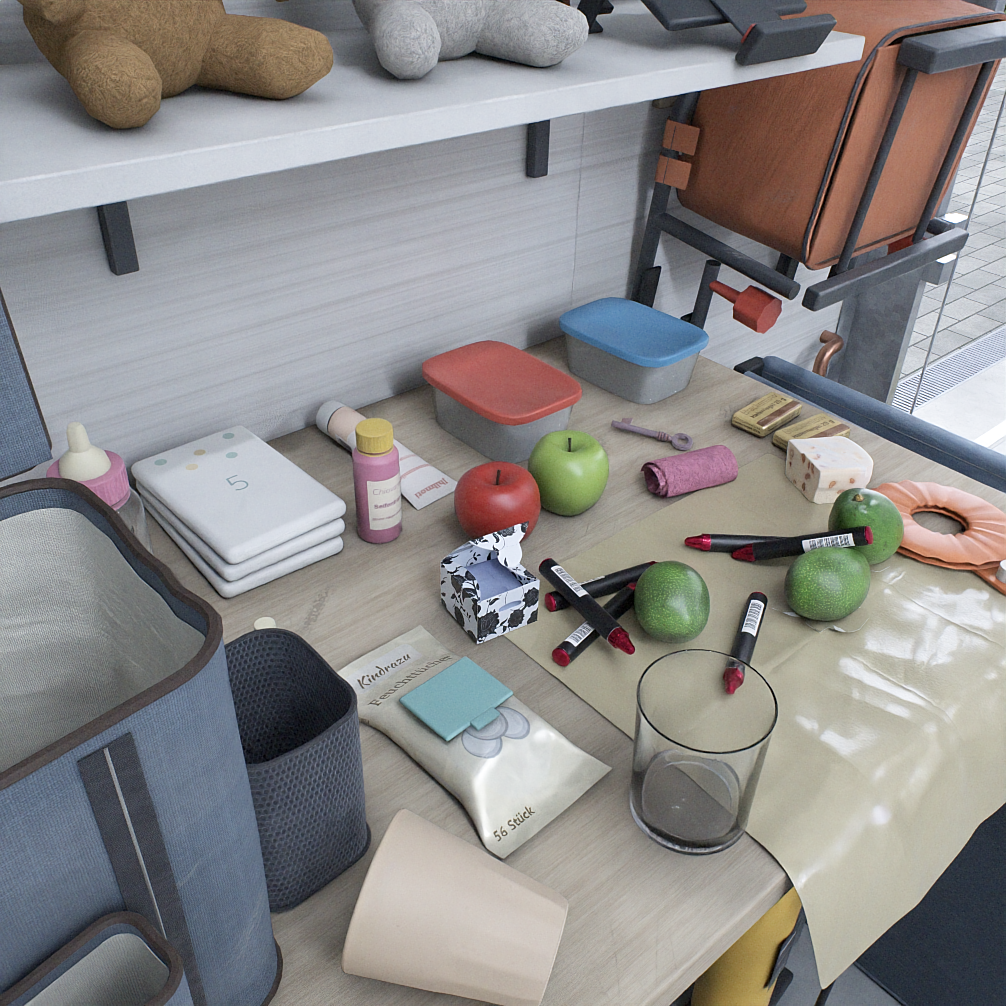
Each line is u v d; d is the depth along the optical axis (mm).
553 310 1168
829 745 656
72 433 650
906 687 707
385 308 1000
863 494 776
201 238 835
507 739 620
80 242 770
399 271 990
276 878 533
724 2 792
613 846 594
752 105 1022
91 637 521
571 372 1107
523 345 1161
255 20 593
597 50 784
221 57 596
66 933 371
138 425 875
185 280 842
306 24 812
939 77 1025
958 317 3261
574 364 1124
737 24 781
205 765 394
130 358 841
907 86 963
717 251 1105
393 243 970
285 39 584
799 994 1344
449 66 717
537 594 742
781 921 1113
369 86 656
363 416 952
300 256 907
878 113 985
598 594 775
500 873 503
